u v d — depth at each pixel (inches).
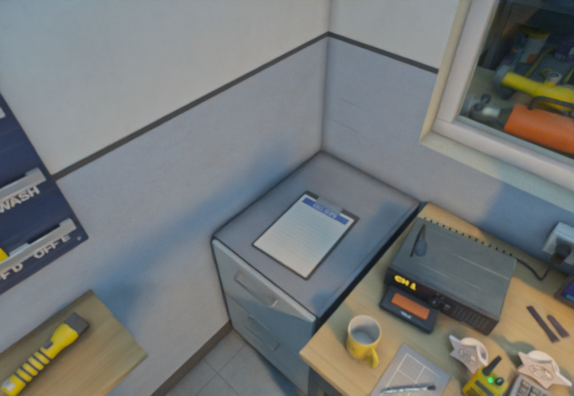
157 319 52.35
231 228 52.71
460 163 48.49
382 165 57.68
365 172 60.95
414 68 45.60
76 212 34.88
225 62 40.00
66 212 33.45
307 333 46.62
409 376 38.22
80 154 32.57
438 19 40.73
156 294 49.58
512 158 47.34
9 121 26.75
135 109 34.55
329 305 44.63
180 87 37.17
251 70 43.48
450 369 38.78
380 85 50.12
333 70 53.98
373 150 57.23
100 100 31.66
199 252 52.45
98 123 32.49
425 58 44.06
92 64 29.80
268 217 54.07
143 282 46.52
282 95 49.98
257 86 45.48
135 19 30.69
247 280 50.56
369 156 58.46
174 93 36.97
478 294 40.61
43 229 32.55
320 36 50.14
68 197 33.57
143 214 41.28
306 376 56.33
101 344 36.33
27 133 28.60
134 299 46.74
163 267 48.08
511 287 45.26
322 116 60.32
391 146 54.50
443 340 40.86
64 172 32.18
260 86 45.88
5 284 32.32
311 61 51.27
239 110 45.08
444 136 52.08
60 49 27.61
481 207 49.98
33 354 35.72
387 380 37.97
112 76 31.47
